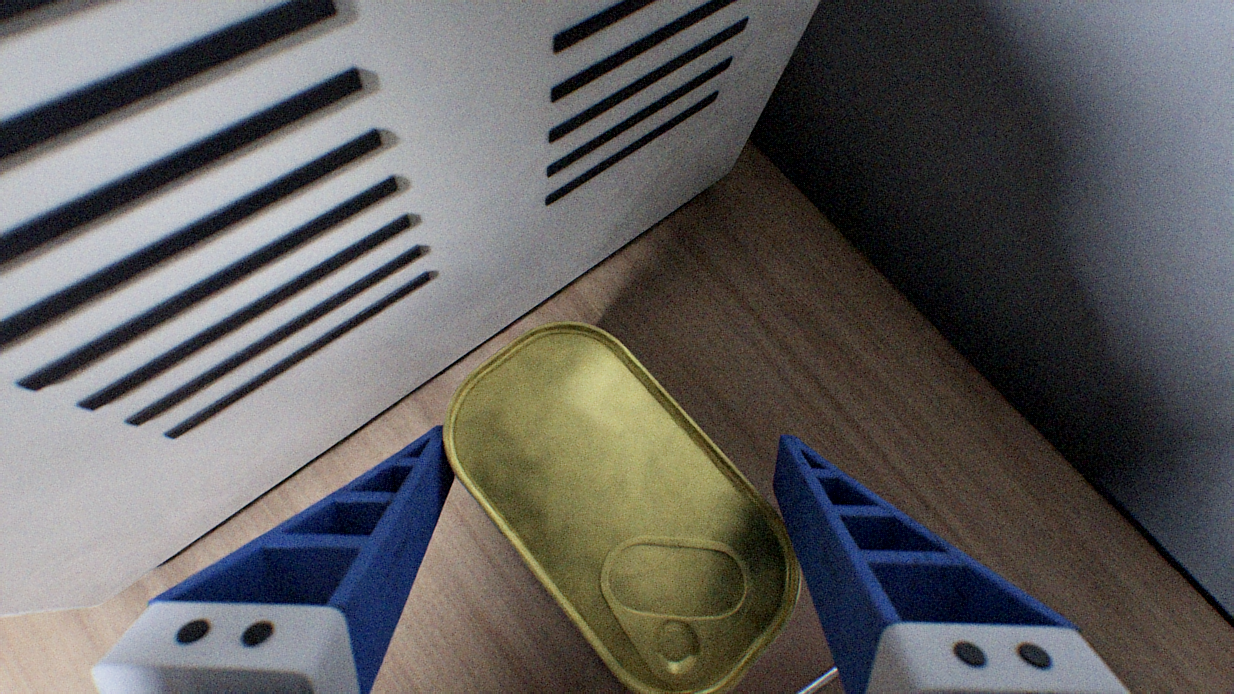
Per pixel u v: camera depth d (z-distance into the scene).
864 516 0.128
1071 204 0.230
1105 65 0.197
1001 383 0.308
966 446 0.264
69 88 0.068
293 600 0.118
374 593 0.112
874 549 0.131
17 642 0.195
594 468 0.158
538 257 0.201
